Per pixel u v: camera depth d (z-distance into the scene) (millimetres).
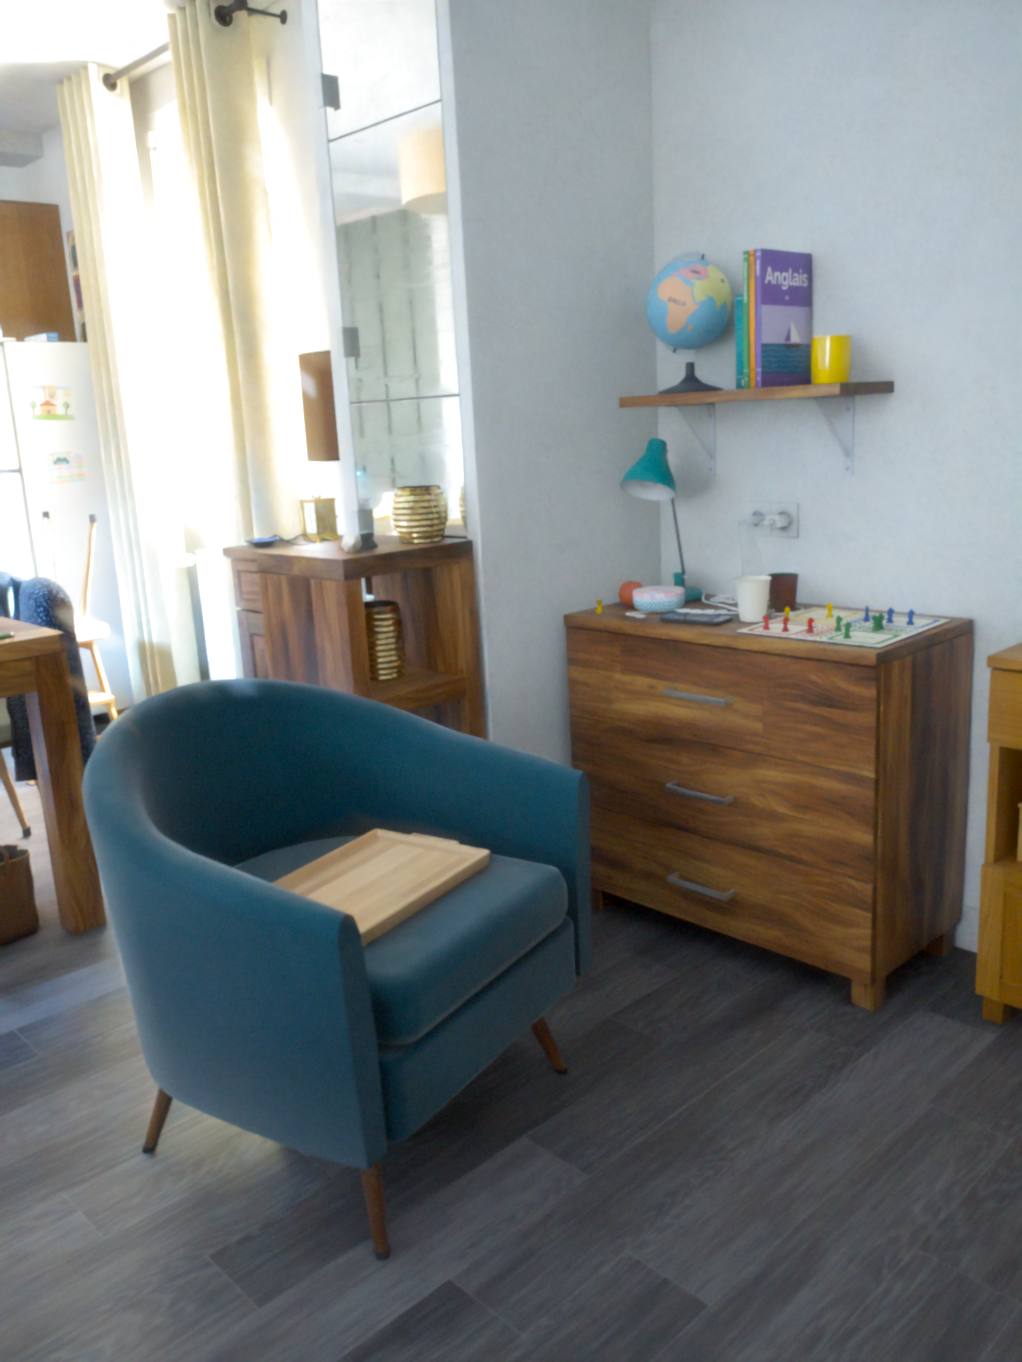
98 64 4130
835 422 2478
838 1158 1822
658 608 2554
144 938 1642
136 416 4414
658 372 2802
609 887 2694
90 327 4511
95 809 1693
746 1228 1678
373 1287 1602
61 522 4624
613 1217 1716
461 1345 1493
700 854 2463
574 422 2623
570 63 2468
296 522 3900
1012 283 2153
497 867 1954
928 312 2281
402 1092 1589
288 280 3867
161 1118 1915
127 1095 2102
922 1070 2047
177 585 4535
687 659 2383
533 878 1901
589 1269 1614
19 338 4986
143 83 4305
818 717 2175
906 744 2179
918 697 2189
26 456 4494
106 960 2652
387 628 2475
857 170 2331
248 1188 1826
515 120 2381
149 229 4487
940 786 2309
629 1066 2109
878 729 2096
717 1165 1820
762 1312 1521
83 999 2472
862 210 2340
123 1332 1546
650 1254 1636
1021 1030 2157
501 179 2375
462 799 2105
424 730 2159
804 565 2606
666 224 2699
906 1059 2083
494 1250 1661
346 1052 1501
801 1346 1463
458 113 2275
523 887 1870
